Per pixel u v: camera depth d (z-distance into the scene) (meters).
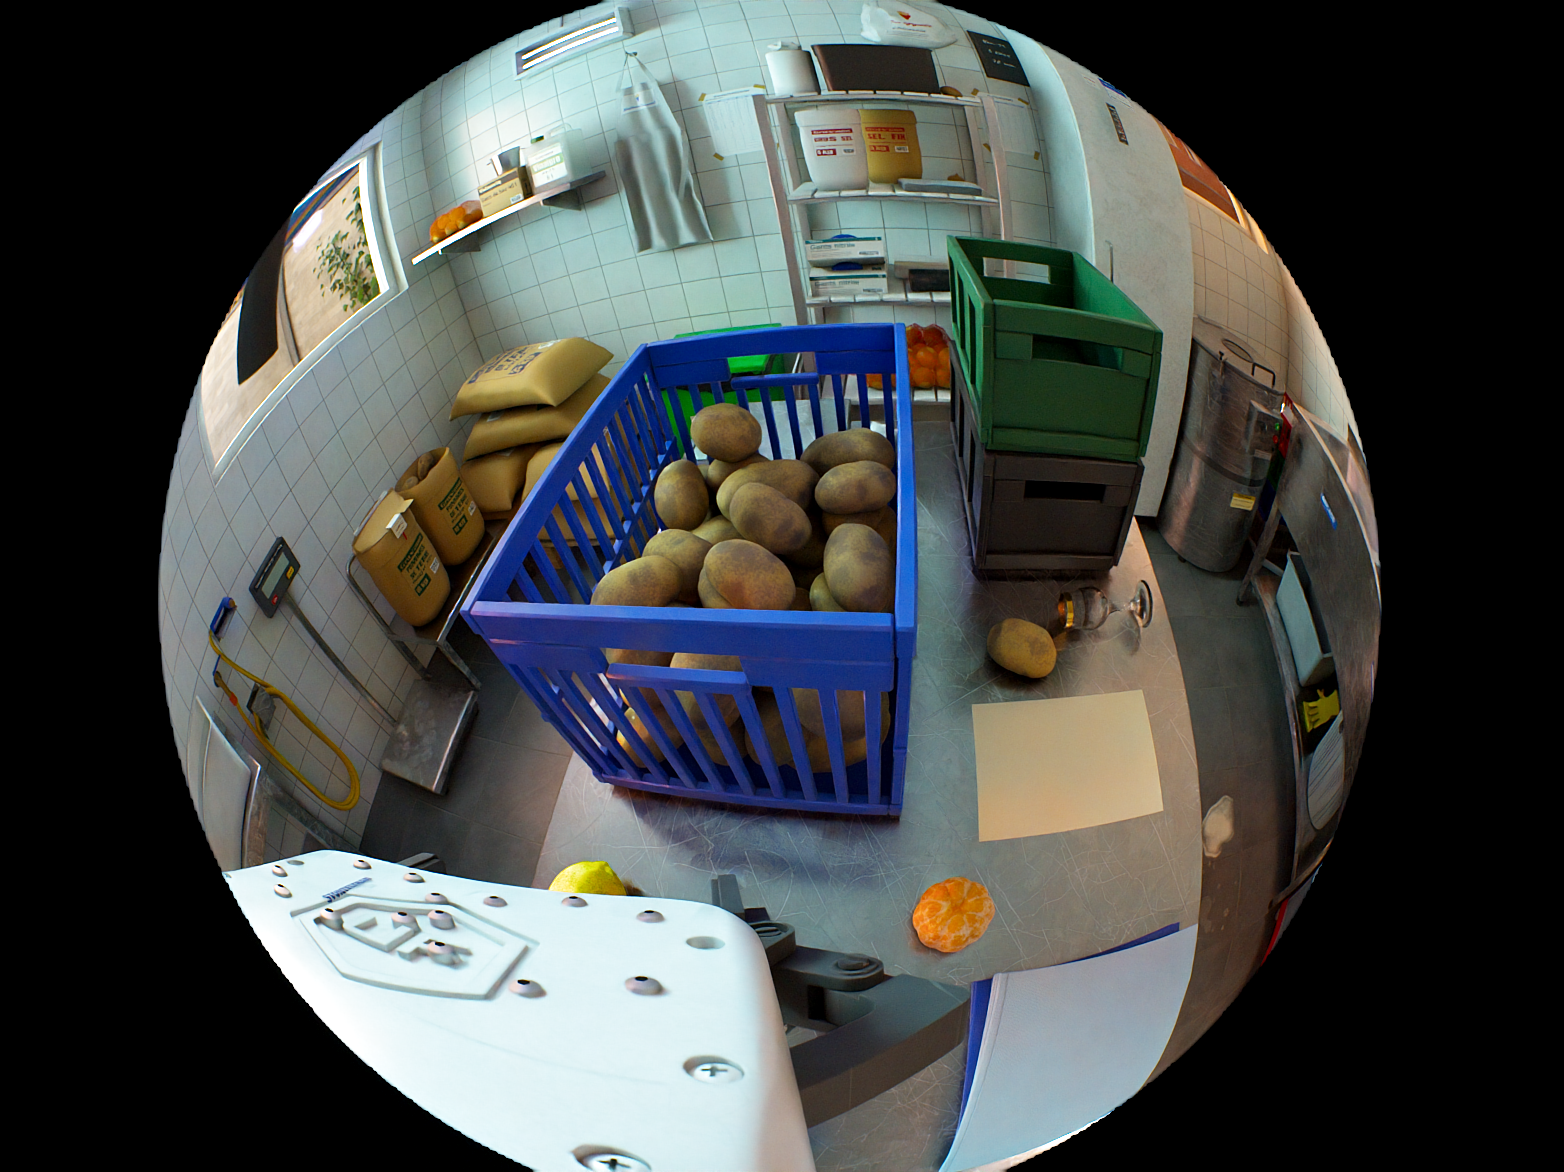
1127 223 0.976
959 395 0.702
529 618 0.344
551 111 1.226
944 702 0.567
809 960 0.098
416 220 1.452
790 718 0.380
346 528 1.524
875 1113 0.291
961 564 0.684
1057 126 0.906
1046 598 0.627
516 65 0.877
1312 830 0.681
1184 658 1.450
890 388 0.599
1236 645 1.411
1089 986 0.305
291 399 1.129
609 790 0.561
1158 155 0.673
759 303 1.889
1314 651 0.948
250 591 1.023
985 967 0.378
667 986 0.054
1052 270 0.601
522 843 1.450
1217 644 1.441
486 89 1.014
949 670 0.591
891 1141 0.259
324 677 1.414
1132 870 0.394
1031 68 0.735
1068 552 0.628
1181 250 0.944
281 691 1.188
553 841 0.526
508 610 0.349
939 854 0.463
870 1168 0.231
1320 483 0.801
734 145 1.391
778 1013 0.055
